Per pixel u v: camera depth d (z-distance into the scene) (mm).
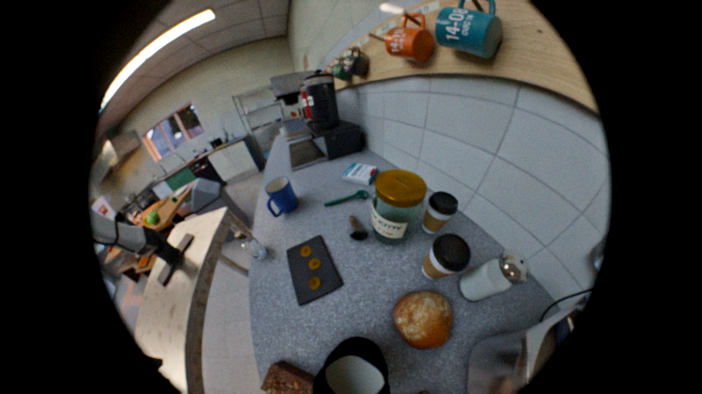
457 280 197
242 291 885
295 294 218
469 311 147
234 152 2254
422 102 322
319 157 660
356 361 101
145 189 1466
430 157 380
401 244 284
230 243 1312
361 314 185
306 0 527
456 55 163
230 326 623
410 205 192
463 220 301
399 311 157
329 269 251
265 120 2654
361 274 244
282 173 620
